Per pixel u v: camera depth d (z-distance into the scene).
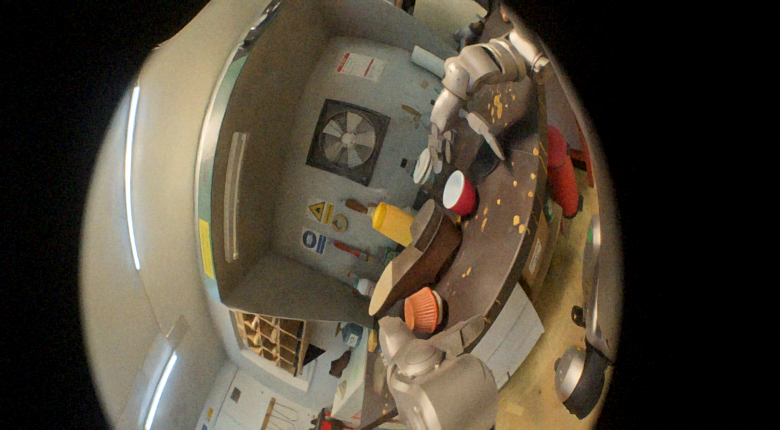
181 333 0.946
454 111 0.134
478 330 0.150
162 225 0.500
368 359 0.663
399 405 0.102
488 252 0.189
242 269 0.642
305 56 0.287
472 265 0.229
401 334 0.176
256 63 0.145
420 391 0.070
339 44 0.301
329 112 0.531
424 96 0.417
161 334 0.558
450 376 0.066
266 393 2.112
